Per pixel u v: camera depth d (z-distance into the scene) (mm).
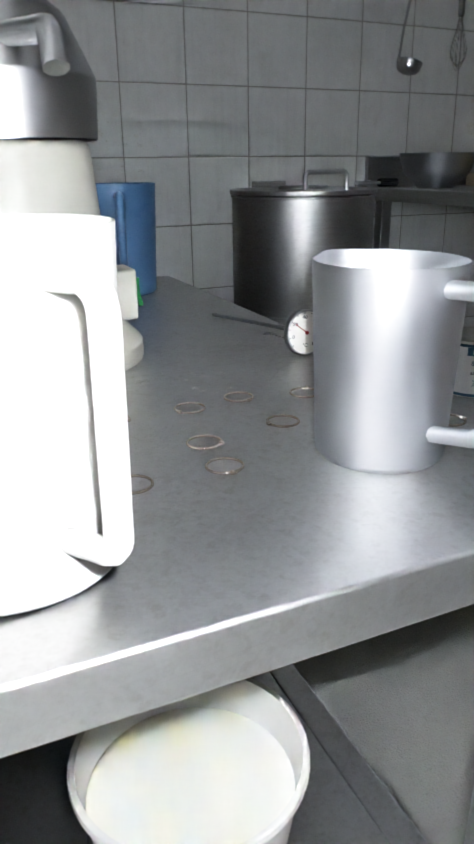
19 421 300
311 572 372
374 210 1882
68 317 301
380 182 1867
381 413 467
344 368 468
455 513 432
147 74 1902
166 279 1346
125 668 315
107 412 267
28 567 328
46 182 661
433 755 1174
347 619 365
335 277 450
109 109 1892
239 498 456
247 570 374
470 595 402
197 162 2041
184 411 619
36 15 520
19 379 294
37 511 320
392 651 1429
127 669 315
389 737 1213
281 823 564
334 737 903
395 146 2298
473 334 2223
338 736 904
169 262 2106
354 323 451
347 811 797
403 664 1392
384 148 2283
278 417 601
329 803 808
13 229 393
